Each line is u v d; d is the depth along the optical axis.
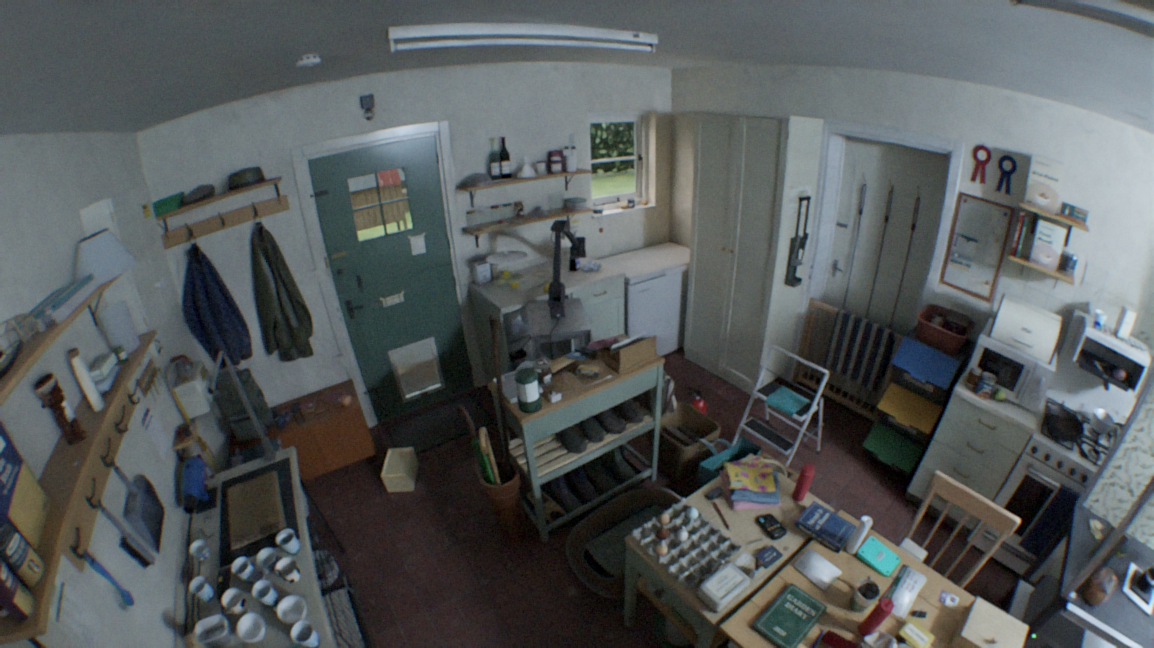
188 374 1.680
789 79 2.674
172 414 1.555
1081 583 0.901
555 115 3.089
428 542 2.264
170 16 0.487
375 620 1.799
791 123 2.402
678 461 2.591
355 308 2.720
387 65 2.055
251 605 1.074
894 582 1.192
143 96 0.927
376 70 2.153
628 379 2.175
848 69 2.300
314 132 2.186
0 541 0.239
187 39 0.656
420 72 2.412
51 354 0.686
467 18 1.300
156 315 1.361
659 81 3.478
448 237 3.000
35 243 0.627
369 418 3.111
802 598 1.197
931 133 2.037
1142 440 0.927
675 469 2.652
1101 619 0.736
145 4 0.381
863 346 2.905
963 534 2.017
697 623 1.263
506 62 2.697
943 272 2.252
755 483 1.666
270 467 1.673
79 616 0.450
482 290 3.082
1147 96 0.572
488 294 3.014
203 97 1.396
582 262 3.524
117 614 0.613
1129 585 0.765
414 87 2.434
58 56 0.317
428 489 2.622
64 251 0.809
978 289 2.087
